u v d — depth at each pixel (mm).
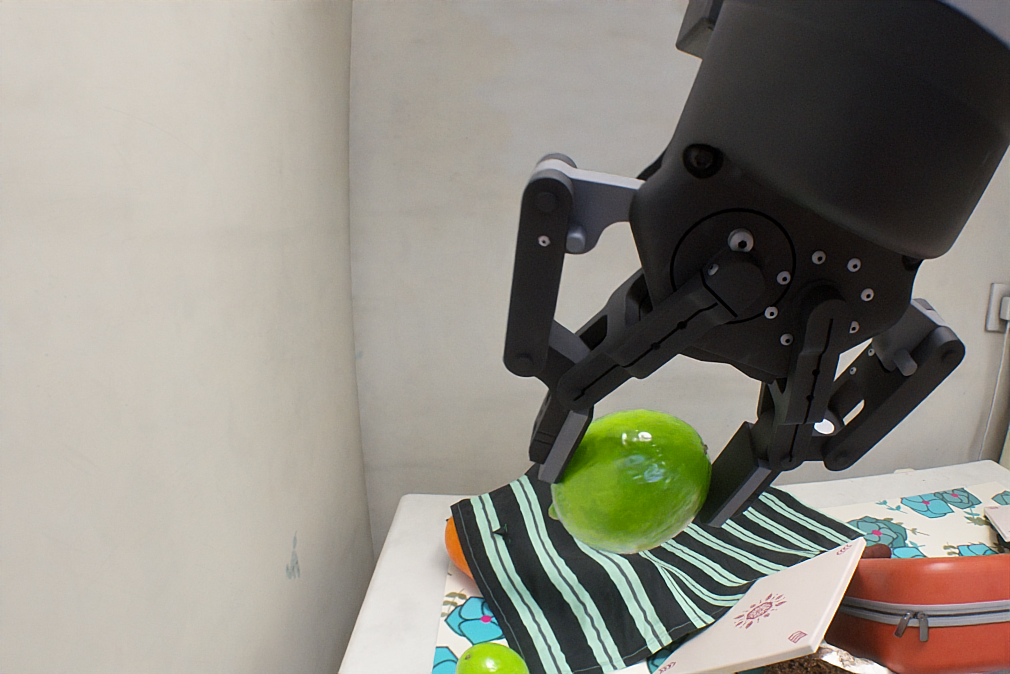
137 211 253
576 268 692
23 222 170
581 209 127
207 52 304
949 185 76
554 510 193
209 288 339
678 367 720
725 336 132
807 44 77
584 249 133
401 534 577
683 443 167
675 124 648
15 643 145
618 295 156
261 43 382
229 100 344
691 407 734
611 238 683
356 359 721
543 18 619
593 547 177
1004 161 639
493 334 712
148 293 268
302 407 520
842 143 79
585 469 169
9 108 152
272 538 430
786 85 82
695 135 105
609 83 638
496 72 636
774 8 81
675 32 620
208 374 338
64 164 192
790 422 136
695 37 161
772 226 113
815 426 152
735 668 295
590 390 149
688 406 733
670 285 127
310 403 544
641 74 634
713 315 121
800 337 122
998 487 575
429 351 718
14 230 165
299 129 487
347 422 679
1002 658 204
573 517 171
